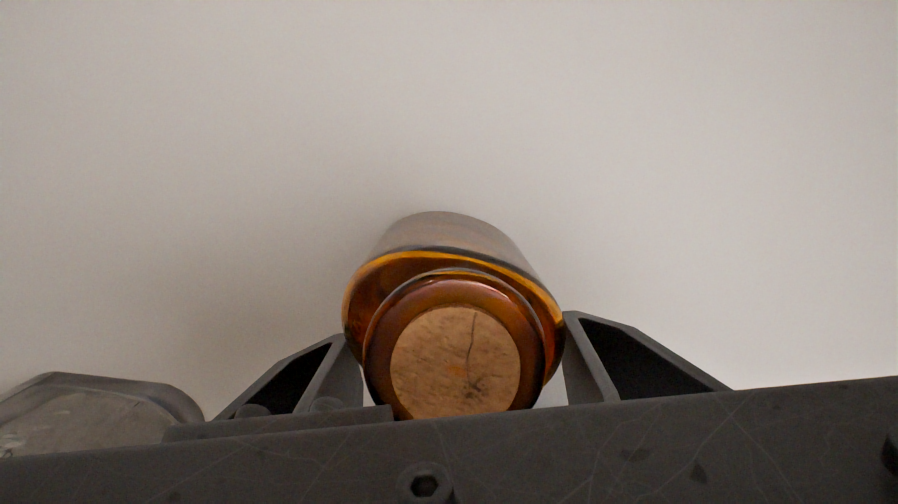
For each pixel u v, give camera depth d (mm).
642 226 178
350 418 66
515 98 174
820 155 176
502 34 171
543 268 180
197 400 186
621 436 56
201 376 185
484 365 95
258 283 181
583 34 171
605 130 175
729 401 58
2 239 179
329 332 183
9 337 183
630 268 180
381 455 57
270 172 176
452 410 96
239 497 55
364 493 54
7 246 179
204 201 178
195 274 180
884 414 55
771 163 176
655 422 57
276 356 184
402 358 95
